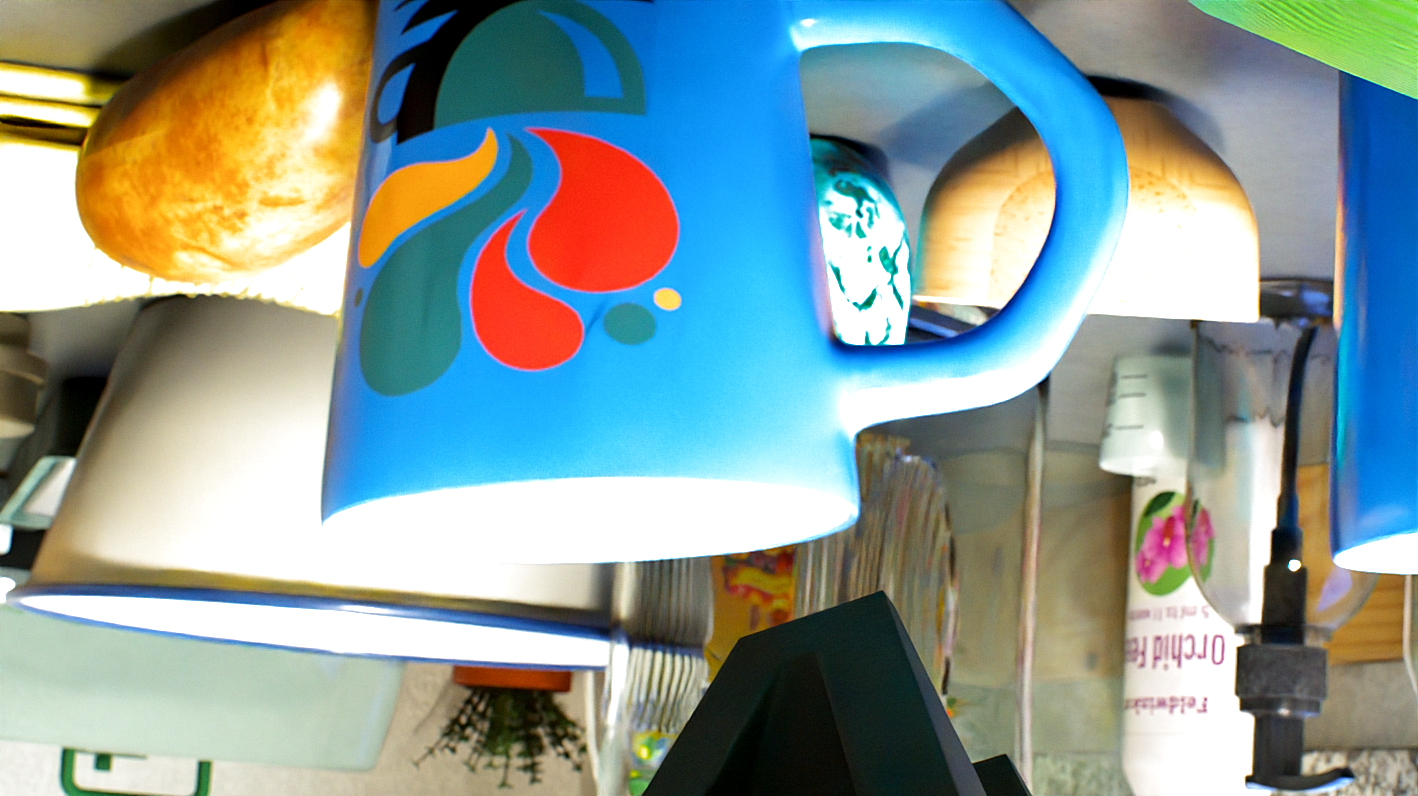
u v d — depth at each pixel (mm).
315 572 703
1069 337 381
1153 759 863
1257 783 652
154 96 461
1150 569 881
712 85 370
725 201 365
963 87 504
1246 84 488
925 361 378
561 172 357
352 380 366
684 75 367
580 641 905
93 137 478
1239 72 481
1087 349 772
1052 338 377
